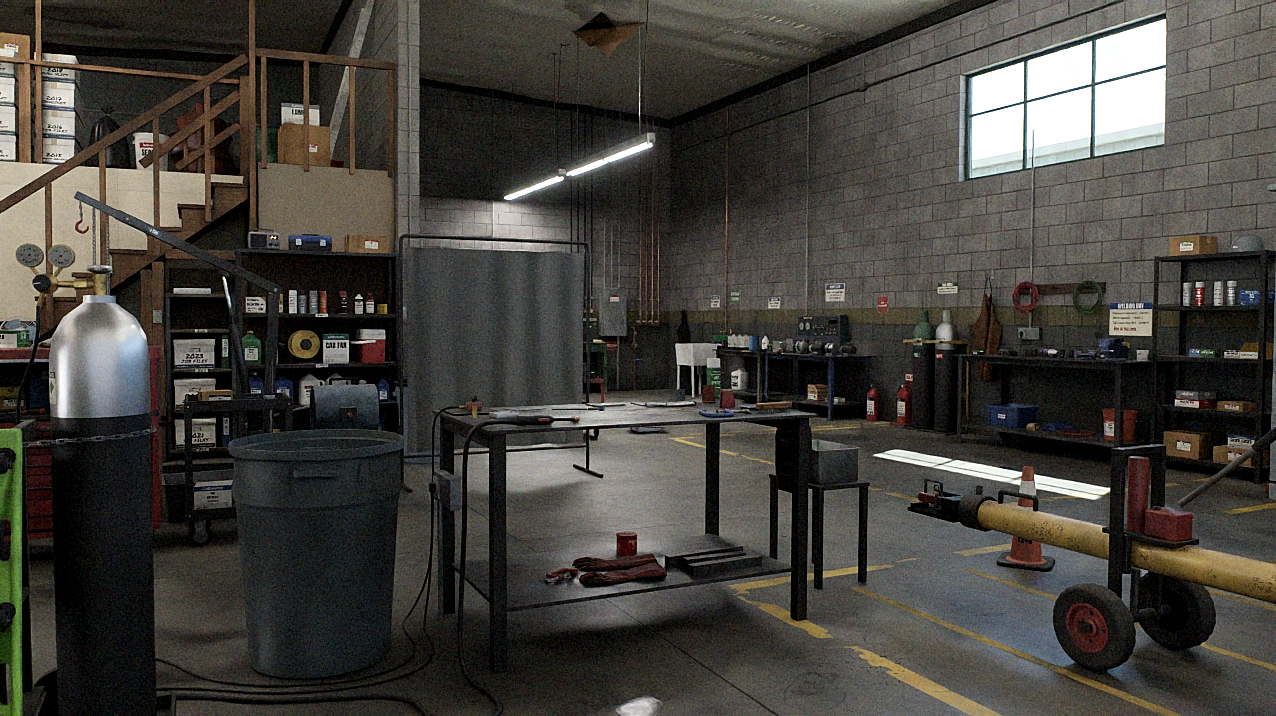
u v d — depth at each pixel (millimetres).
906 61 10809
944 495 4253
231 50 12854
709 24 11223
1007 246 9503
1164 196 7938
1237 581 2926
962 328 10078
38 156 8144
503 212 14872
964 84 10088
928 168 10511
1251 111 7258
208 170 7793
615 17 11137
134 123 7532
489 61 13238
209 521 5221
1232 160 7402
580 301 7306
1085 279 8668
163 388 7745
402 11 8369
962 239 10062
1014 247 9422
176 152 8912
